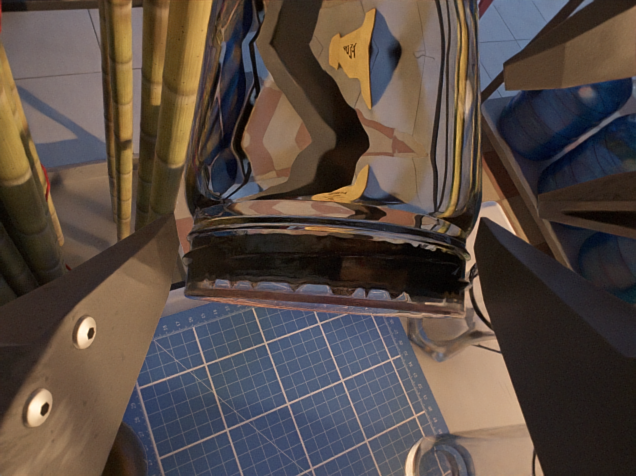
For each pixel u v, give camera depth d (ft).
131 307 0.342
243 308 1.282
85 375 0.294
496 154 6.157
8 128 1.186
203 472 1.096
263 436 1.170
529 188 5.621
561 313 0.288
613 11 0.375
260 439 1.165
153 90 1.695
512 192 5.975
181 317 1.219
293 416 1.213
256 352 1.247
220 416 1.156
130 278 0.336
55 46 4.667
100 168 4.060
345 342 1.340
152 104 1.763
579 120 7.077
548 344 0.304
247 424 1.169
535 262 0.329
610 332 0.256
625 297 5.436
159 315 0.387
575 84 0.438
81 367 0.289
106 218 4.042
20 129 1.530
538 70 0.417
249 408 1.186
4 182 1.362
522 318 0.334
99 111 4.546
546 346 0.306
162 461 1.078
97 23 4.937
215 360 1.205
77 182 4.081
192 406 1.145
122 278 0.326
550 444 0.309
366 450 1.239
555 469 0.305
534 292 0.316
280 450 1.170
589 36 0.387
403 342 1.400
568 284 0.302
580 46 0.396
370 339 1.369
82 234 3.923
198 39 1.089
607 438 0.253
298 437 1.197
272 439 1.175
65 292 0.291
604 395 0.254
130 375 0.350
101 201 4.085
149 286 0.365
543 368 0.311
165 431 1.104
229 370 1.206
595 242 5.634
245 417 1.174
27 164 1.371
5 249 1.705
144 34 1.494
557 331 0.293
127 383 0.346
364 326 1.379
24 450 0.246
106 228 4.008
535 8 7.949
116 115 2.275
